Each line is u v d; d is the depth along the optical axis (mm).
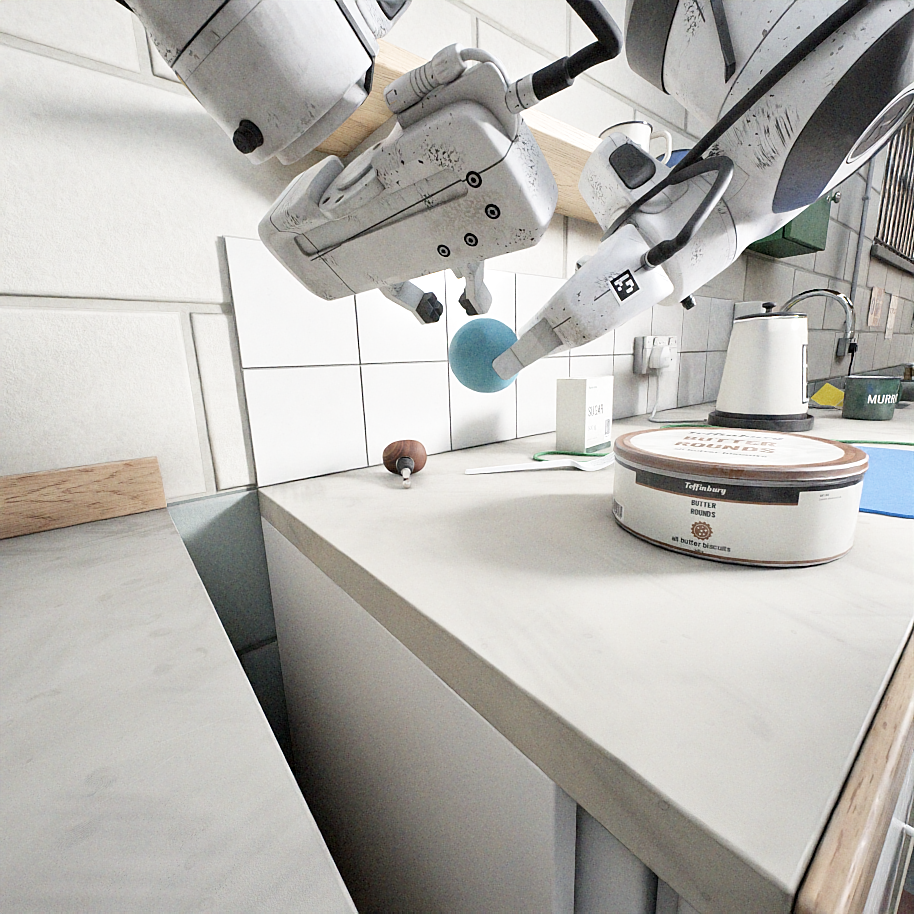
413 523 435
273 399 572
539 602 288
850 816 151
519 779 226
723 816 152
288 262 319
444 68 192
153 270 485
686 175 281
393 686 333
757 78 242
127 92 451
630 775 170
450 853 302
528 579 318
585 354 955
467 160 211
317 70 193
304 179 285
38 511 443
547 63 785
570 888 230
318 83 196
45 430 450
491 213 230
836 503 313
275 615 612
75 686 226
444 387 737
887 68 216
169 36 183
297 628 529
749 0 234
